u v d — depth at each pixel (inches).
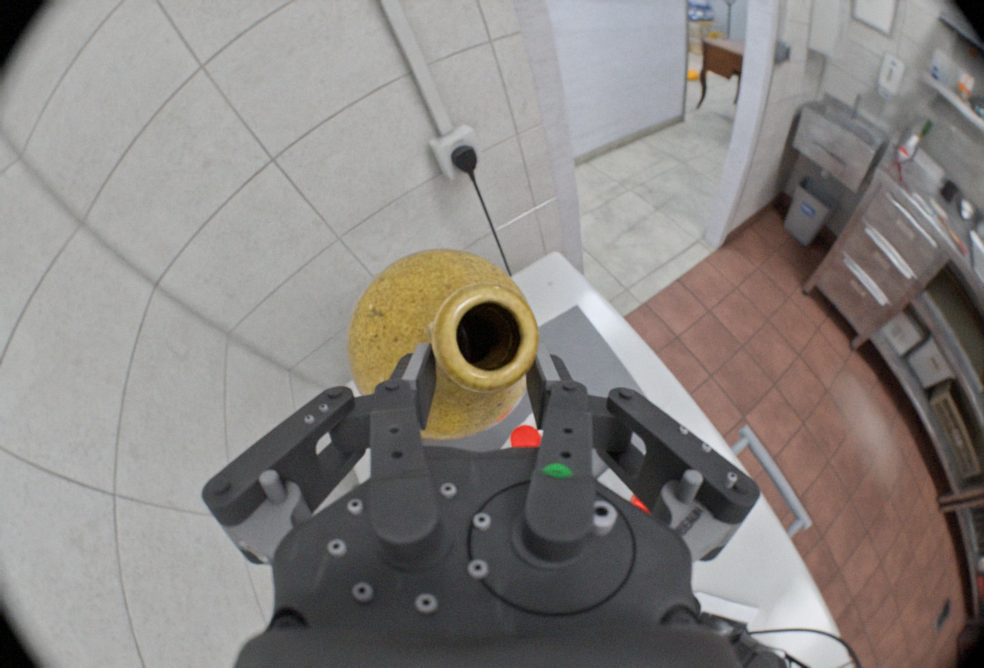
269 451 2.55
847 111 26.93
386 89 14.81
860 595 18.74
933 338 20.07
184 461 11.37
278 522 2.10
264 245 17.94
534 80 18.61
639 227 68.26
